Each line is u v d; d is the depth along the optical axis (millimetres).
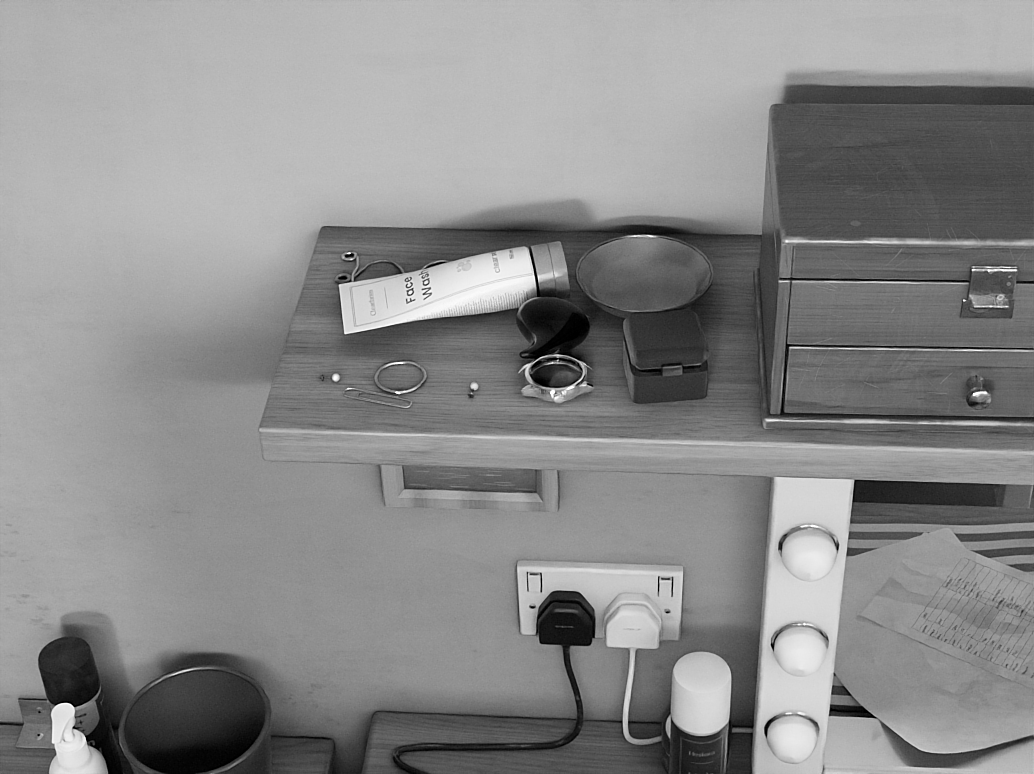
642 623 1600
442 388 1239
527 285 1282
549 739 1711
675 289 1317
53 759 1618
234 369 1502
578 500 1562
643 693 1706
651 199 1367
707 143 1334
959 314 1131
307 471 1566
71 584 1676
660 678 1691
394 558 1622
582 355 1264
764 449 1186
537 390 1221
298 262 1429
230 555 1636
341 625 1681
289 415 1220
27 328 1492
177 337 1486
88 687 1627
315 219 1403
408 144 1354
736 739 1704
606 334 1283
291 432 1210
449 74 1315
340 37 1304
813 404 1183
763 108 1312
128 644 1721
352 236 1392
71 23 1314
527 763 1688
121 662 1737
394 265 1359
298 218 1404
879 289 1123
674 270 1332
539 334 1234
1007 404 1173
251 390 1514
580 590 1615
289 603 1669
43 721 1791
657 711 1720
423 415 1216
